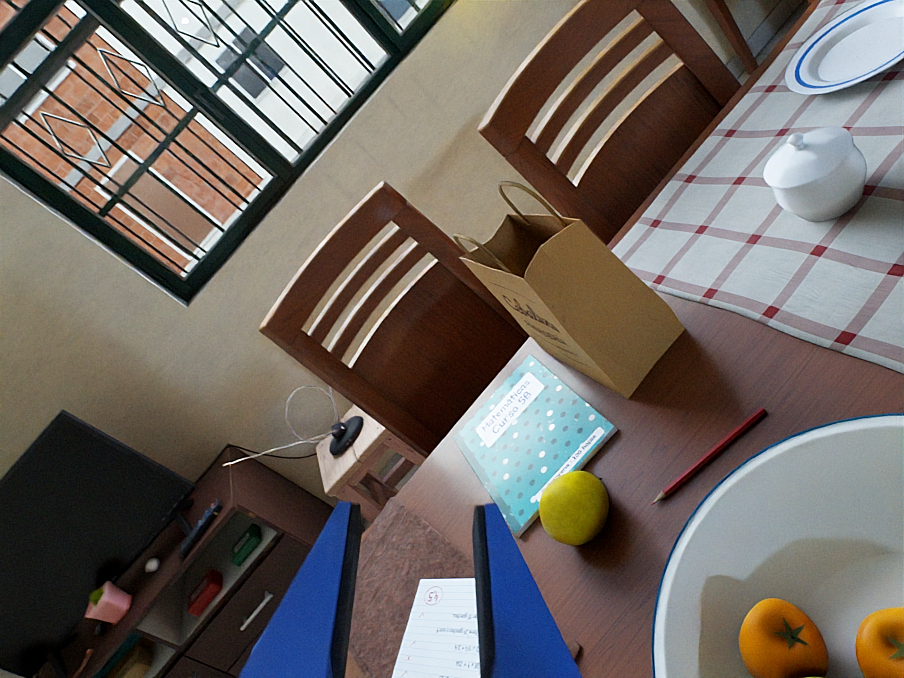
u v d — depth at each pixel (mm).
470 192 2162
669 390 687
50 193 1728
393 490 2130
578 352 721
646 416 687
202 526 1702
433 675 661
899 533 439
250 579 1774
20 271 1725
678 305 762
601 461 692
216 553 1988
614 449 689
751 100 921
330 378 1255
